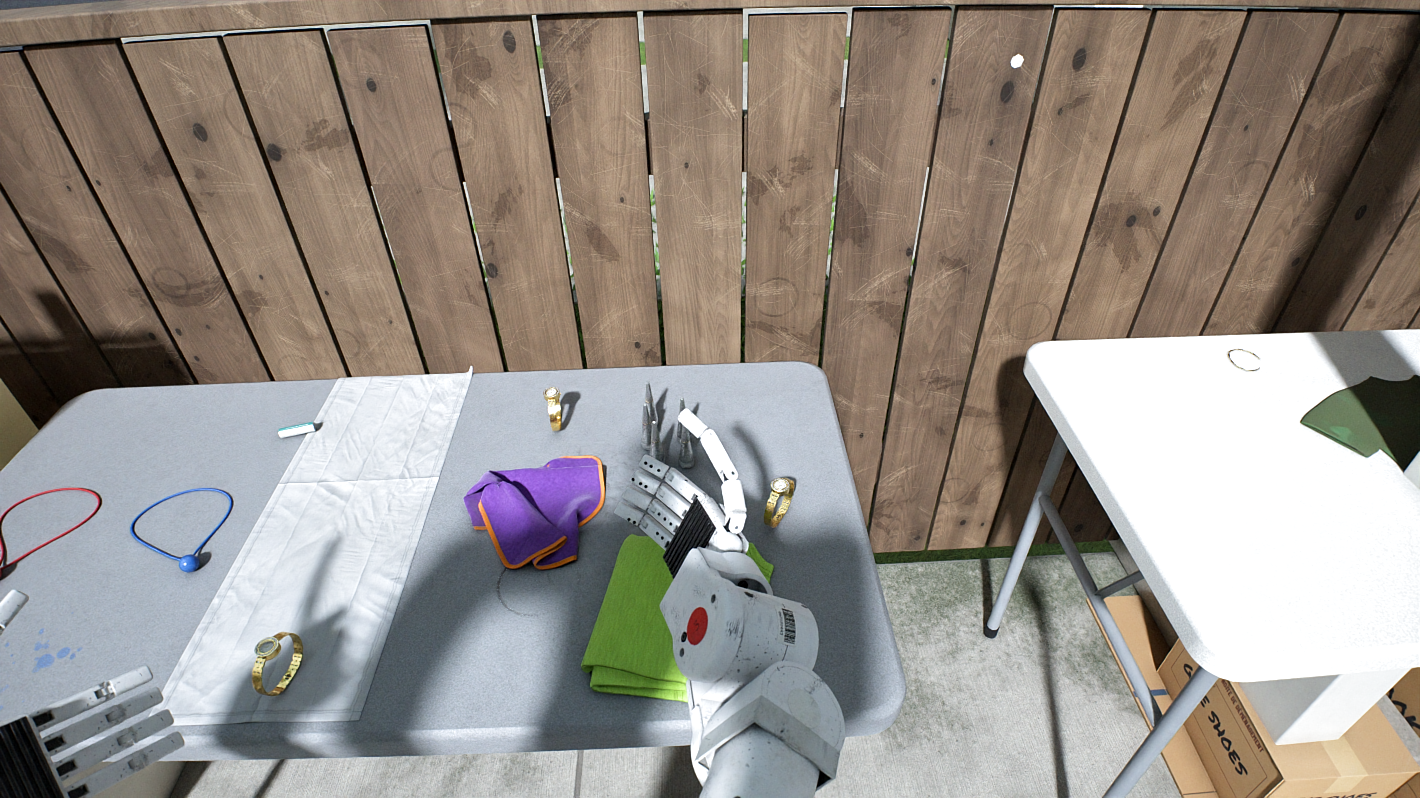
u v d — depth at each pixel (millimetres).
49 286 1244
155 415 1122
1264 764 1233
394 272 1267
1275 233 1284
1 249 1196
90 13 976
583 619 832
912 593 1742
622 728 735
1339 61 1099
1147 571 901
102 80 1042
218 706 751
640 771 1430
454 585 870
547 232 1229
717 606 580
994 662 1597
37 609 844
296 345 1345
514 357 1384
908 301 1353
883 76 1095
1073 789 1384
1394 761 1196
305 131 1106
